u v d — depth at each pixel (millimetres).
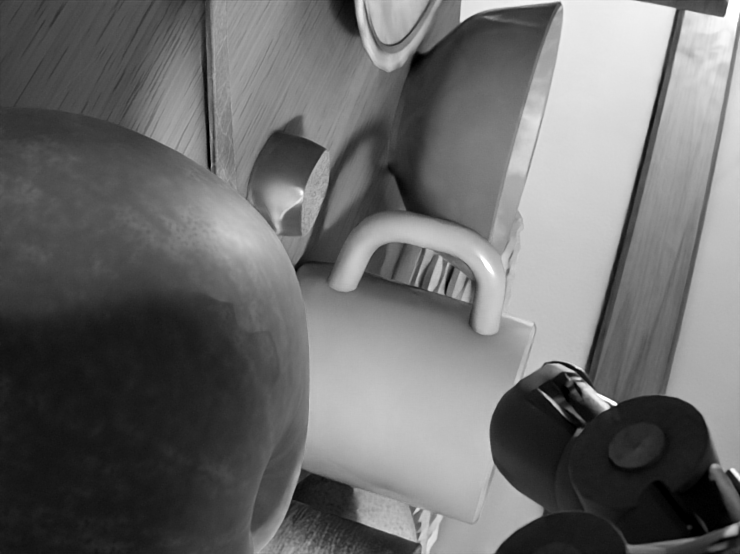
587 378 131
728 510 103
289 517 399
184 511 119
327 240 471
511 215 614
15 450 107
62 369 110
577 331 844
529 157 620
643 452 110
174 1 249
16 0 183
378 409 396
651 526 103
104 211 121
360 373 398
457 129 493
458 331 405
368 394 397
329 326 405
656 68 965
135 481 113
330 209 460
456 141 494
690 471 106
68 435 109
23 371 108
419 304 415
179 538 119
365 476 411
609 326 828
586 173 913
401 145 527
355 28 414
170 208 127
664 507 103
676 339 824
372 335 402
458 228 391
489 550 765
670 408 114
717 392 816
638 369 810
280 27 328
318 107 396
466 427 390
